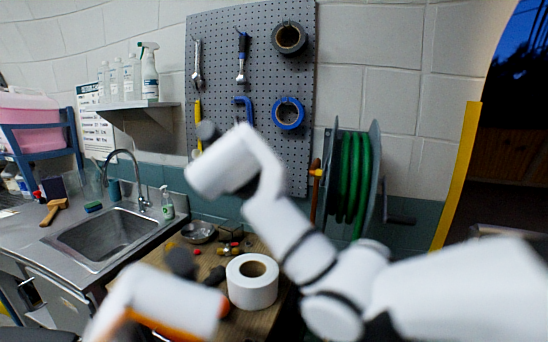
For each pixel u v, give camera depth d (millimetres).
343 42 675
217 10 748
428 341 168
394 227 792
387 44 630
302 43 644
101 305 608
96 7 962
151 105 777
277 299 629
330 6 649
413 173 720
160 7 844
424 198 727
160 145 1046
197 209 1078
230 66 799
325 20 670
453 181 669
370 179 486
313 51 694
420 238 766
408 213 759
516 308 119
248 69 781
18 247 698
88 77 1124
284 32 686
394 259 261
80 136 1301
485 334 131
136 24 906
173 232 997
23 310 1066
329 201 535
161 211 1094
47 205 952
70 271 602
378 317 185
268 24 711
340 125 760
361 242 297
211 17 763
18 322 1107
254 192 396
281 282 702
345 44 675
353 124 744
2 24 1254
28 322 1093
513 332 121
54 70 1225
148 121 1036
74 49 1102
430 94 628
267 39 728
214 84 840
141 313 180
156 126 1023
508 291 123
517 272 123
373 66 669
